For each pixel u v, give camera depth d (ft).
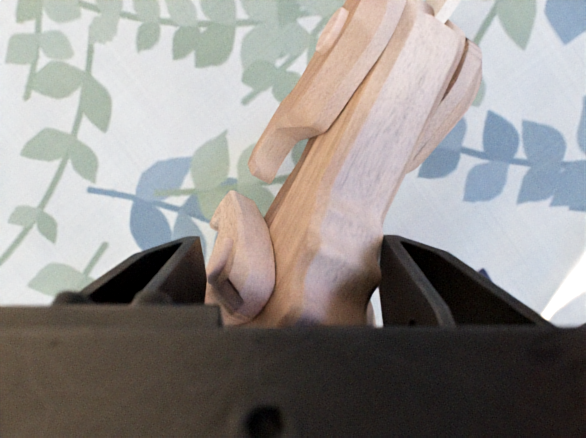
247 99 0.757
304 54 0.742
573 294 0.779
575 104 0.732
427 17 0.362
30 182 0.798
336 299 0.307
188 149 0.775
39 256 0.818
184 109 0.765
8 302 0.834
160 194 0.789
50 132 0.783
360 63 0.359
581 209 0.757
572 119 0.736
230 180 0.779
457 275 0.281
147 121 0.771
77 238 0.809
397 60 0.350
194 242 0.319
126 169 0.786
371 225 0.341
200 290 0.336
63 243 0.812
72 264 0.817
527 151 0.747
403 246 0.318
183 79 0.758
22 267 0.823
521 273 0.778
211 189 0.783
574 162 0.746
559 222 0.762
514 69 0.729
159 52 0.753
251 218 0.418
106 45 0.756
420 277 0.247
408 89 0.355
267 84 0.752
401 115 0.355
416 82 0.356
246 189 0.780
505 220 0.766
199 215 0.791
